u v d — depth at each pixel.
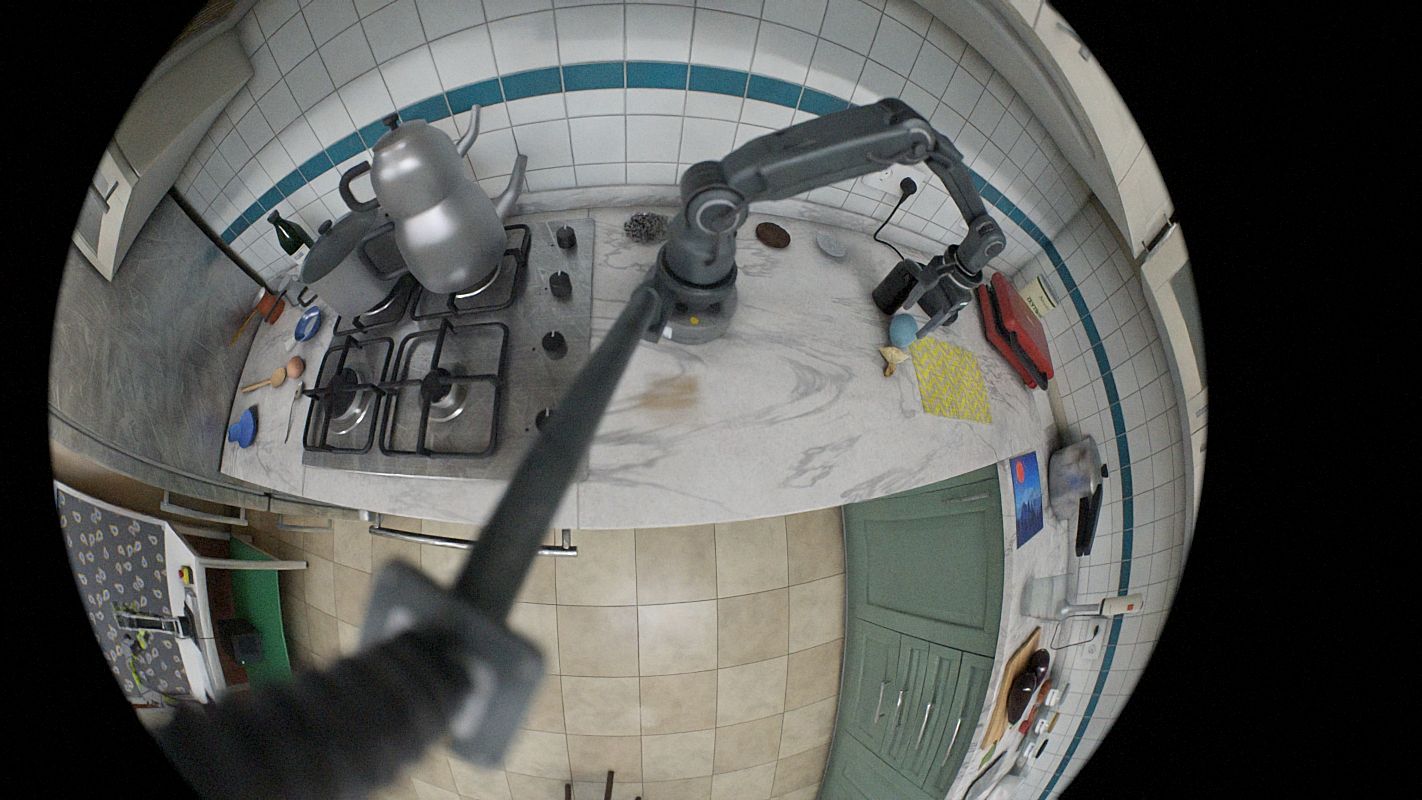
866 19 0.141
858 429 0.418
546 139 0.428
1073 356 0.312
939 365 0.458
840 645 0.988
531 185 0.520
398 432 0.415
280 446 0.407
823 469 0.399
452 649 0.064
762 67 0.287
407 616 0.066
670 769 0.807
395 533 0.526
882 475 0.392
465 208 0.355
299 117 0.205
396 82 0.248
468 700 0.058
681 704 0.944
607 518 0.384
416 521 1.204
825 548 1.156
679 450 0.413
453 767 0.745
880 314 0.495
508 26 0.219
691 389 0.441
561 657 1.025
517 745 0.845
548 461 0.130
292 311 0.531
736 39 0.249
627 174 0.514
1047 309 0.371
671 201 0.566
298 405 0.438
